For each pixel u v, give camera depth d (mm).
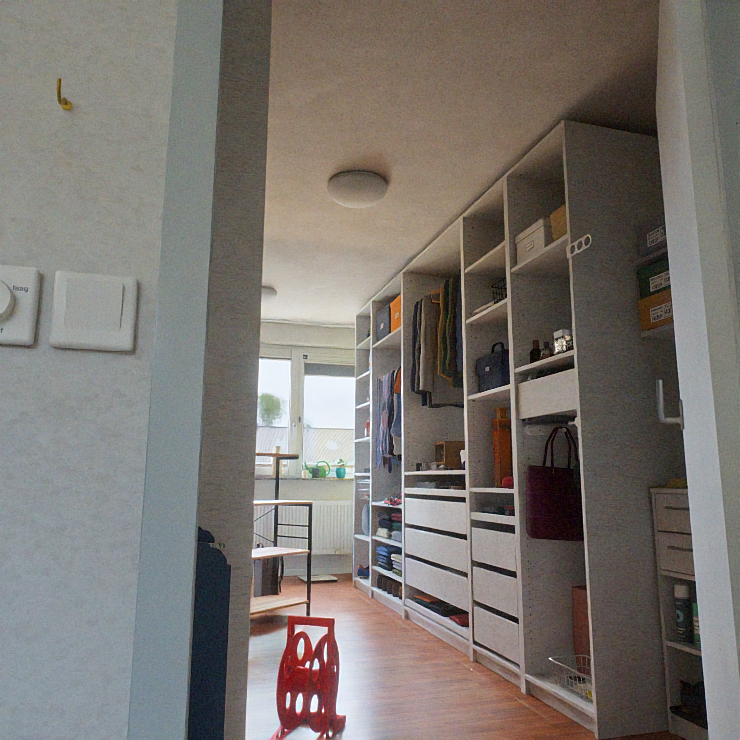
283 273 4715
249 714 2388
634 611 2296
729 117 1017
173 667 582
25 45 651
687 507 2186
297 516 5860
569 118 2682
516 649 2720
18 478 582
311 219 3734
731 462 985
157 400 618
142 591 585
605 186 2594
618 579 2299
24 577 570
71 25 668
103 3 683
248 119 1709
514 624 2747
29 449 588
